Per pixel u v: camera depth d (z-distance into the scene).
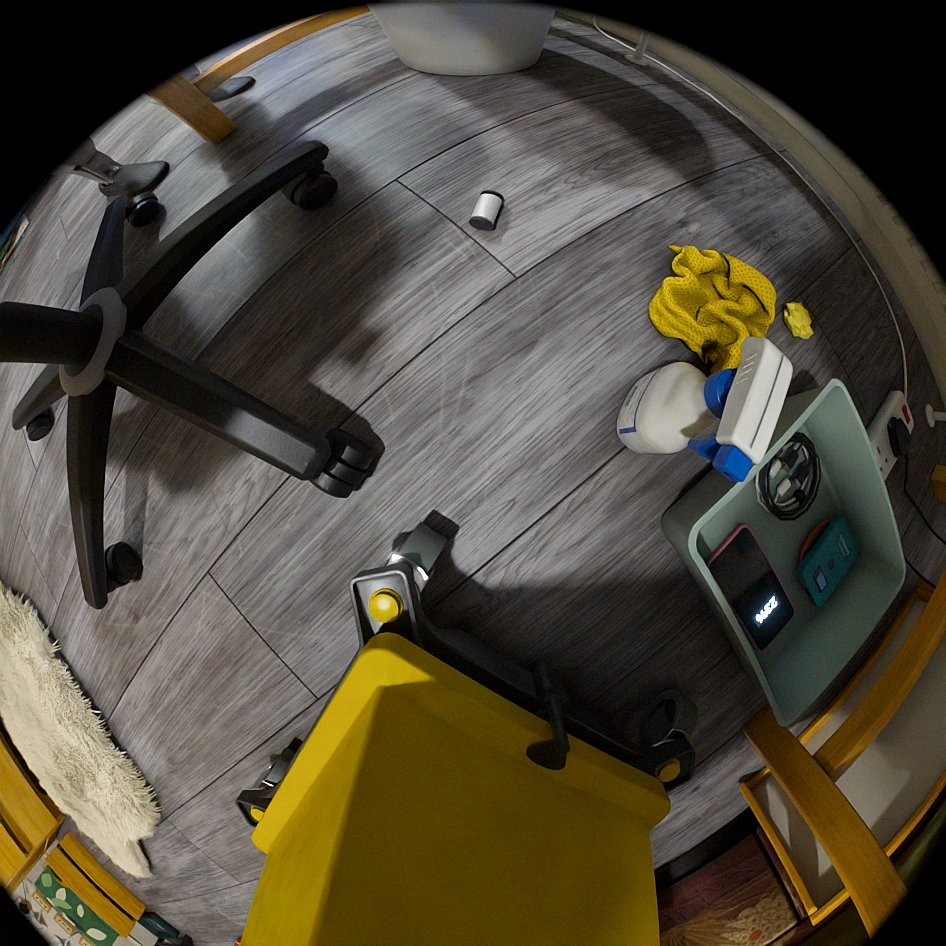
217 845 0.582
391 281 0.384
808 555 0.392
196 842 0.590
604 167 0.330
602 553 0.431
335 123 0.325
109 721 0.541
